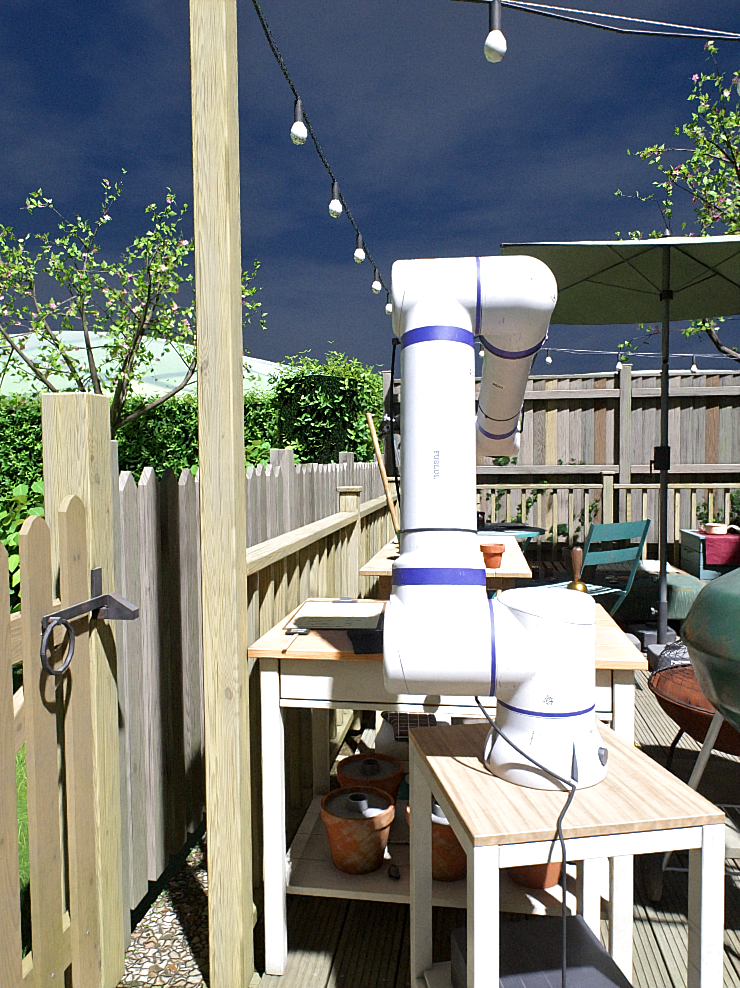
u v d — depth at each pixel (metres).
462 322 1.243
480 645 1.135
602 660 1.414
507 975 1.213
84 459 1.435
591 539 3.247
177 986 1.543
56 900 1.323
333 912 1.793
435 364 1.221
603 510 5.706
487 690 1.156
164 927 1.739
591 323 4.869
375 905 1.819
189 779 2.079
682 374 5.901
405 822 1.875
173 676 1.956
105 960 1.496
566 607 1.121
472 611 1.163
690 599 4.424
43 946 1.283
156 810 1.851
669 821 1.025
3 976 1.175
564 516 6.109
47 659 1.235
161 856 1.880
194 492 2.103
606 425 6.028
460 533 1.187
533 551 6.171
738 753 2.108
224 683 1.476
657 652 3.766
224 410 1.447
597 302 4.625
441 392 1.213
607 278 4.354
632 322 4.828
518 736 1.148
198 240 1.438
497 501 6.178
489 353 1.384
